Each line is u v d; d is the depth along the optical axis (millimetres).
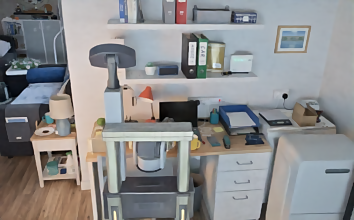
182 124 1544
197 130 2659
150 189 1620
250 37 2735
